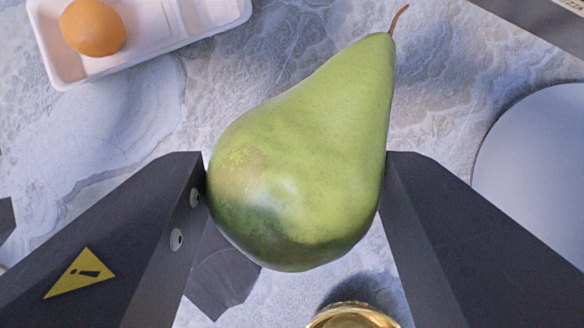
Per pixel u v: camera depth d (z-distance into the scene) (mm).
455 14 323
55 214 358
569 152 316
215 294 350
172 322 79
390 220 100
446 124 330
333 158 86
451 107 328
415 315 79
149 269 67
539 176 319
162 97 345
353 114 92
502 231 74
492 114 327
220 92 341
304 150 85
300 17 332
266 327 352
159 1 337
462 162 331
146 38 340
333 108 93
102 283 62
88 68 347
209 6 335
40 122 354
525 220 322
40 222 360
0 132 357
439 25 325
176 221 82
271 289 349
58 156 355
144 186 89
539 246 70
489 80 325
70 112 351
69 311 57
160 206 82
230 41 337
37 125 354
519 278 63
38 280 63
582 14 442
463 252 69
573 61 319
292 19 333
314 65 334
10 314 56
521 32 321
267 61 336
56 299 59
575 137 315
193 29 318
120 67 306
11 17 349
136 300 61
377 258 341
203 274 349
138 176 93
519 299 59
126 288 61
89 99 349
